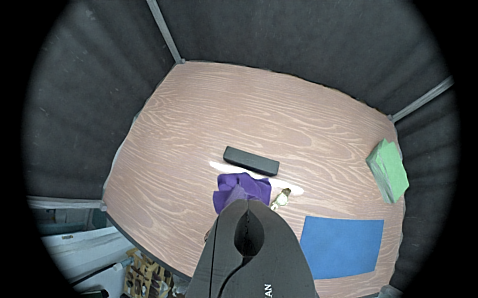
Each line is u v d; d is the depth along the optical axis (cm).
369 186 31.8
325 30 28.9
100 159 33.8
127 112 44.3
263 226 7.5
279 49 43.0
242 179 34.6
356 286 17.2
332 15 23.1
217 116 45.8
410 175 26.7
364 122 42.2
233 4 30.6
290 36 36.3
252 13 32.0
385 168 28.0
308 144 39.8
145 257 66.3
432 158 16.5
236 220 8.0
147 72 47.4
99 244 32.2
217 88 51.6
